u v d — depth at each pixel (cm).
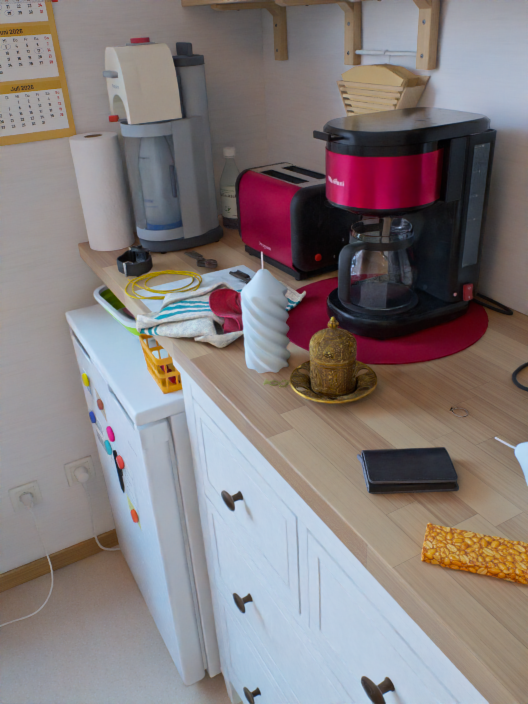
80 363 156.5
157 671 160.7
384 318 100.5
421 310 102.4
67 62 139.0
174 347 105.6
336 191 94.0
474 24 101.0
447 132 88.3
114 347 136.5
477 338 100.5
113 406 131.0
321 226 121.1
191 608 141.2
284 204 120.4
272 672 111.2
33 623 175.7
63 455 178.8
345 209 94.1
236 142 165.9
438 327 104.7
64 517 187.5
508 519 65.8
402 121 92.3
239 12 152.7
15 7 129.8
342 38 130.7
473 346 98.8
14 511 177.5
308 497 73.6
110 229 147.1
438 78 110.8
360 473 73.5
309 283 125.1
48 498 182.1
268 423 83.4
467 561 59.4
